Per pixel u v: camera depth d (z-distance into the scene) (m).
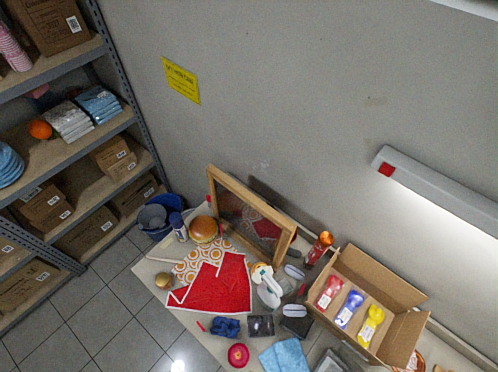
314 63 0.632
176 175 1.953
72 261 1.853
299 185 1.003
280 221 0.830
